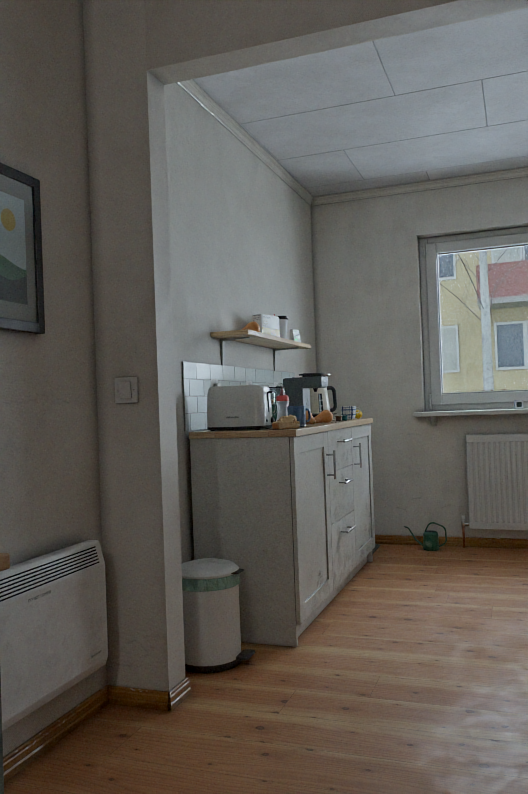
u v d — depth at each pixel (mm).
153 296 2321
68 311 2261
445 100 3476
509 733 2059
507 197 4593
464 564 4168
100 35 2384
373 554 4531
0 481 1937
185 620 2636
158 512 2318
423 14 2054
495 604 3342
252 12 2199
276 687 2454
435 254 4830
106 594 2386
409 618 3175
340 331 4973
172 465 2390
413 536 4669
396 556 4448
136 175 2340
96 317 2395
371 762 1922
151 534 2327
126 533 2359
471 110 3609
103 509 2389
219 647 2617
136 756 2004
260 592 2900
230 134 3638
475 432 4667
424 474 4780
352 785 1810
